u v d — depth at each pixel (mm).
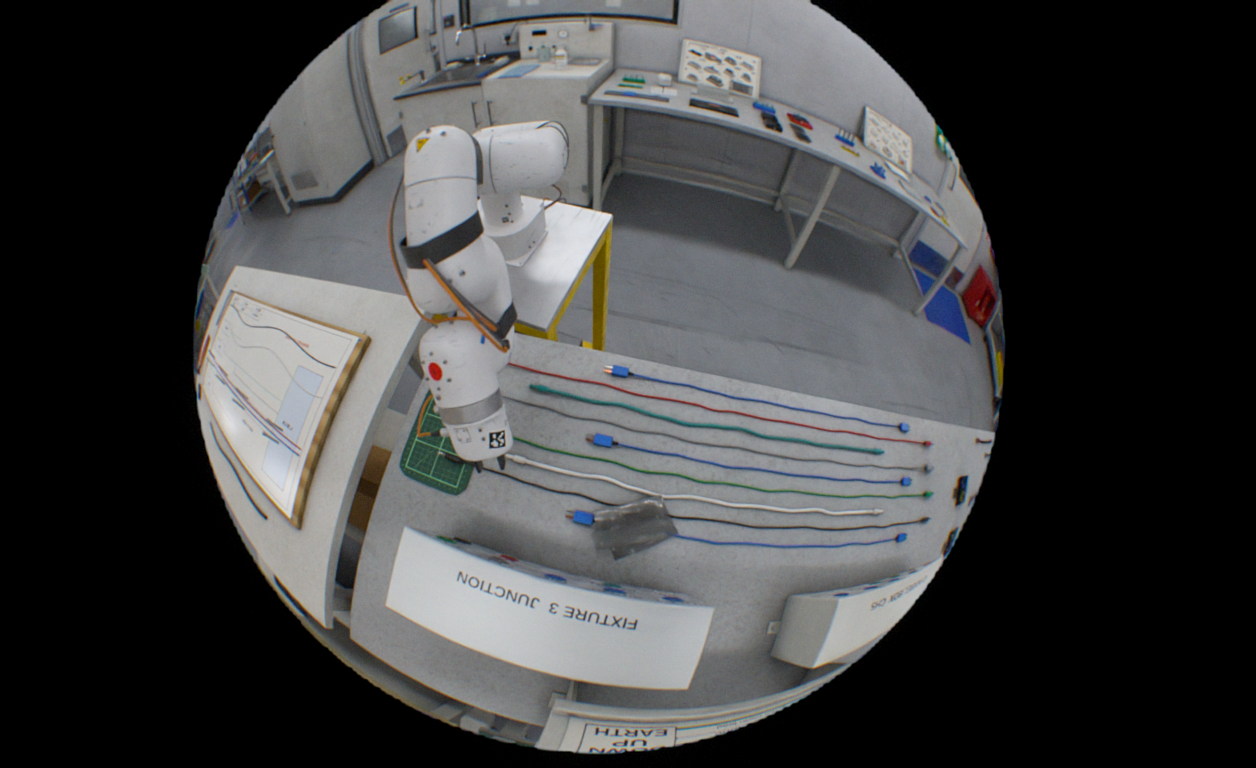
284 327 568
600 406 574
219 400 448
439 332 343
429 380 354
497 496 492
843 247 2039
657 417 562
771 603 395
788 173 1894
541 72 1367
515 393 582
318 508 401
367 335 561
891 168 1270
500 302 398
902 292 1859
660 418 564
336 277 1809
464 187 307
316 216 2224
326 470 438
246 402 463
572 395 575
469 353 348
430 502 478
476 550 373
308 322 575
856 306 1753
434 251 298
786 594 400
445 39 1504
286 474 406
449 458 509
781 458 525
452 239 306
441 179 288
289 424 456
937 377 1494
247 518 332
